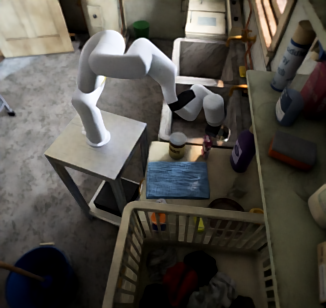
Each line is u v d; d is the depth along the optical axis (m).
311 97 0.676
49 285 1.520
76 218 1.903
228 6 2.090
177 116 1.806
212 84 1.571
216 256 0.919
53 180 2.103
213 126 0.968
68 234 1.828
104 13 2.874
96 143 1.206
